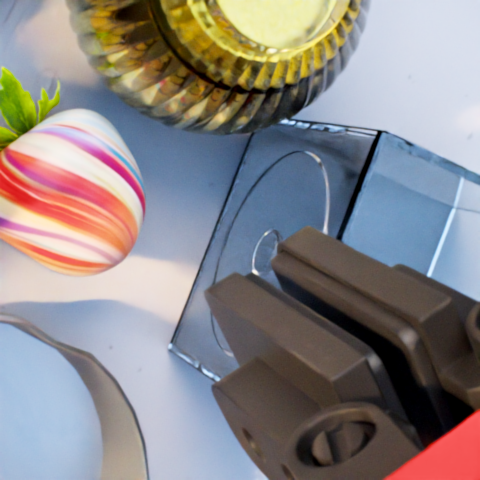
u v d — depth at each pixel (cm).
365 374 13.4
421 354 13.8
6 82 30.0
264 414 14.7
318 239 16.4
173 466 36.1
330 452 12.6
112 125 31.0
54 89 33.0
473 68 38.2
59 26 32.8
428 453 9.5
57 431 34.0
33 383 33.6
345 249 15.8
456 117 38.2
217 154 35.2
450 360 13.9
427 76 37.5
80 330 34.3
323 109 36.3
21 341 33.3
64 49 32.9
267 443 14.7
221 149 35.2
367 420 13.0
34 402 33.7
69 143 29.4
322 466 12.7
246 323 15.4
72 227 29.6
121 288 34.6
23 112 30.5
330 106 36.4
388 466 11.9
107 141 30.1
